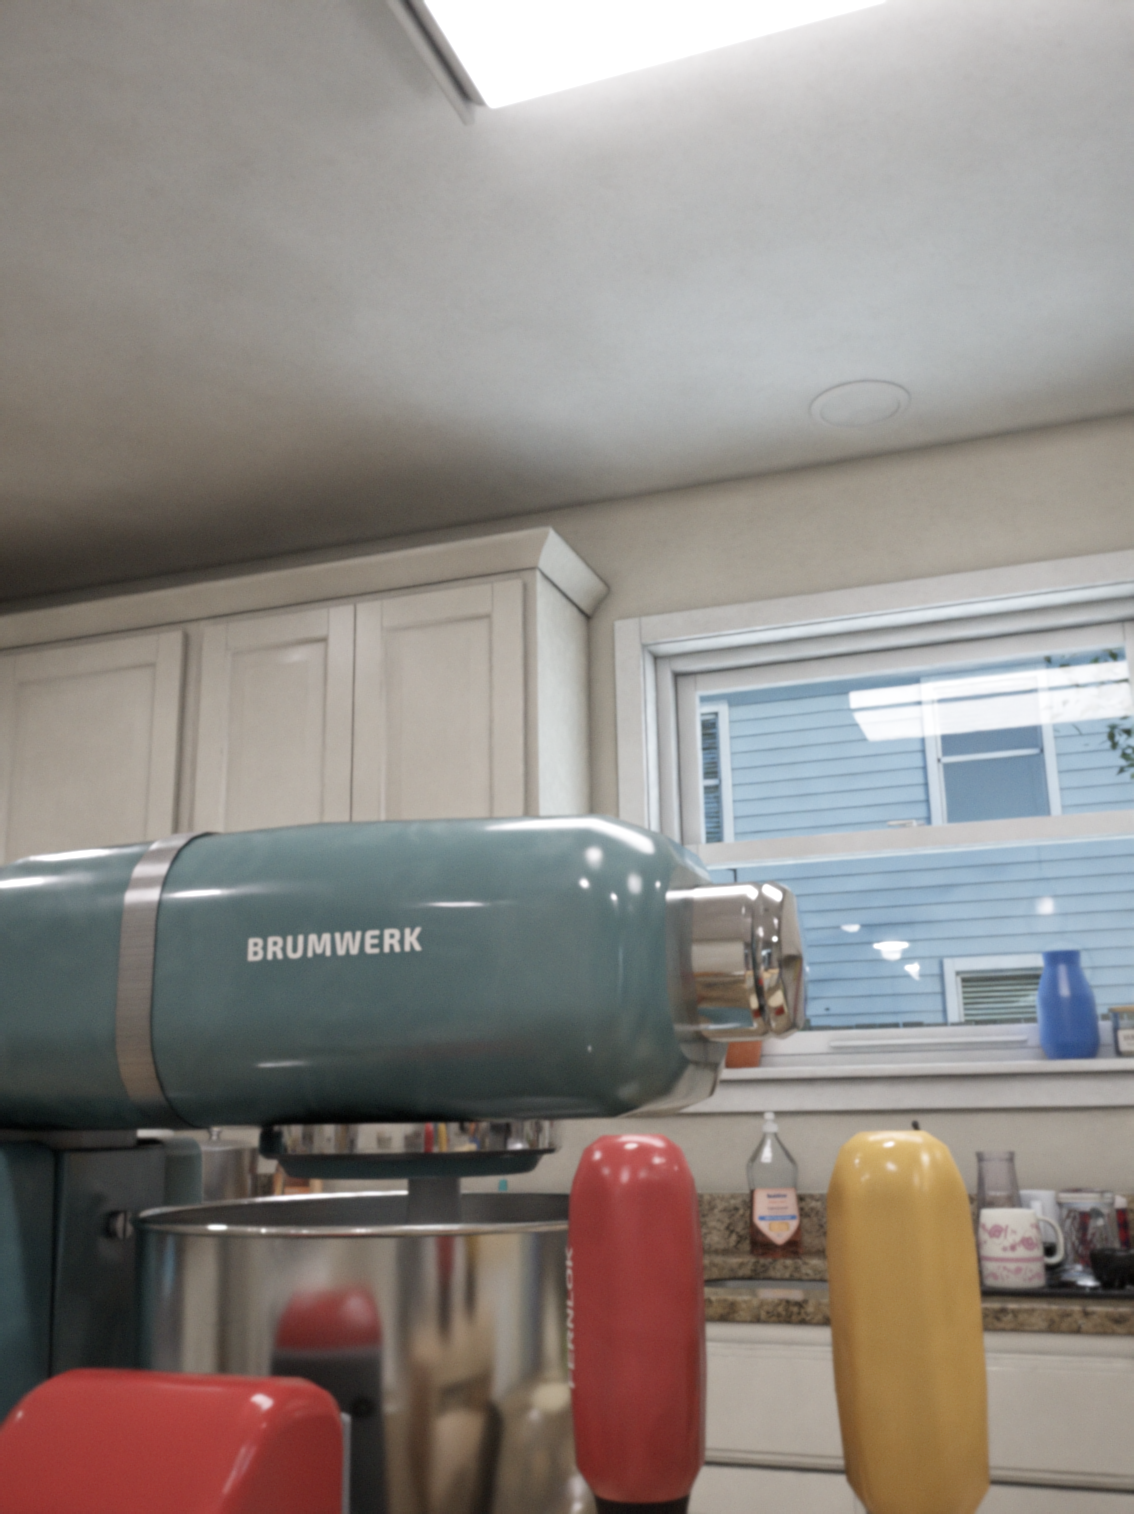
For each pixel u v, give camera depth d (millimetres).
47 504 3008
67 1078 562
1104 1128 2428
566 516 3066
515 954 507
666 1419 303
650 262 2188
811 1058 2698
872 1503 286
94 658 3004
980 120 1886
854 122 1886
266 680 2841
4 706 3059
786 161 1961
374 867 536
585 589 2909
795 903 555
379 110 1848
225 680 2875
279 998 531
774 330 2385
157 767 2882
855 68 1788
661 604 2941
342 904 533
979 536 2741
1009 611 2756
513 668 2653
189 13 1681
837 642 2869
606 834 526
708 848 2868
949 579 2726
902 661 2857
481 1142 532
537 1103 512
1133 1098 2410
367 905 529
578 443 2774
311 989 528
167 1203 662
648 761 2871
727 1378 1921
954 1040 2605
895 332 2397
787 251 2166
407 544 3191
